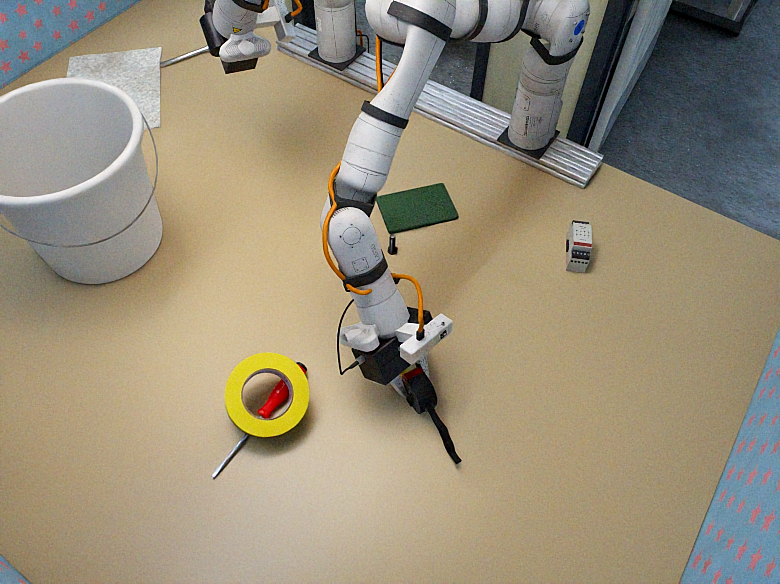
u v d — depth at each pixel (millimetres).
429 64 879
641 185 1379
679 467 1029
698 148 2660
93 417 1067
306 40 1615
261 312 1187
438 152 1429
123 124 1161
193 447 1040
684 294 1220
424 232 1299
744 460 952
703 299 1214
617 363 1135
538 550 956
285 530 968
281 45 1608
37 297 1201
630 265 1257
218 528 969
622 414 1080
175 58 1590
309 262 1253
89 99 1149
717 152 2648
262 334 1161
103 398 1087
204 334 1160
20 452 1032
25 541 954
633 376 1121
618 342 1159
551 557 950
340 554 950
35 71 1577
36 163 1199
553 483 1013
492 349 1148
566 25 1133
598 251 1276
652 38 2661
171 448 1039
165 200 1341
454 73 2919
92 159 1255
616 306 1203
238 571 935
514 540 963
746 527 798
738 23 3058
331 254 1265
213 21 1124
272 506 988
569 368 1128
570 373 1123
